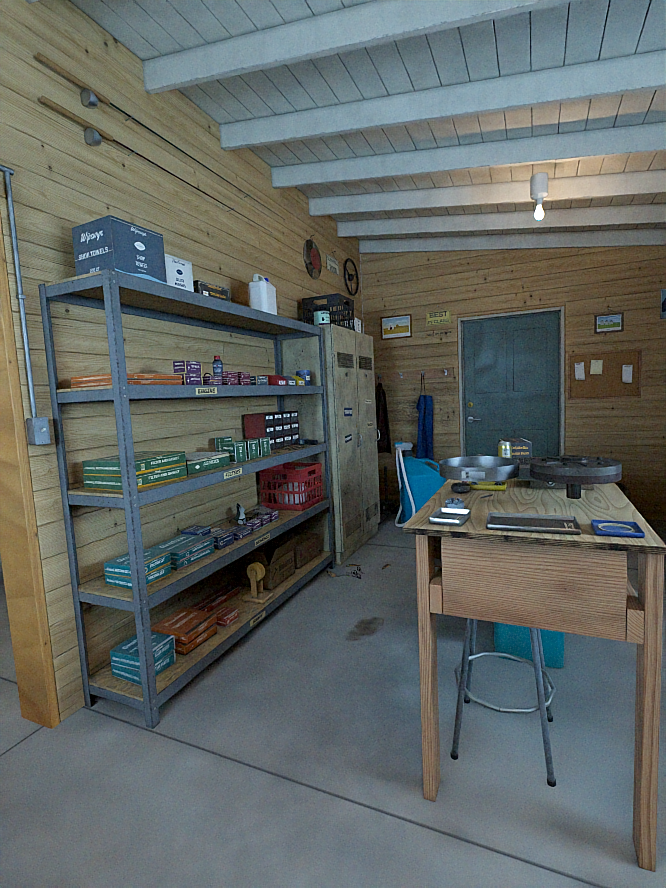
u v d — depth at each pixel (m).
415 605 2.747
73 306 1.926
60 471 1.858
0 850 1.328
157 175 2.358
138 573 1.742
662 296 3.999
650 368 4.095
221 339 2.834
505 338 4.650
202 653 2.118
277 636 2.466
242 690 2.018
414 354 4.959
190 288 2.200
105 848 1.320
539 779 1.482
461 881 1.184
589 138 2.549
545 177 2.856
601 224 3.588
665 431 4.101
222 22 1.962
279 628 2.551
